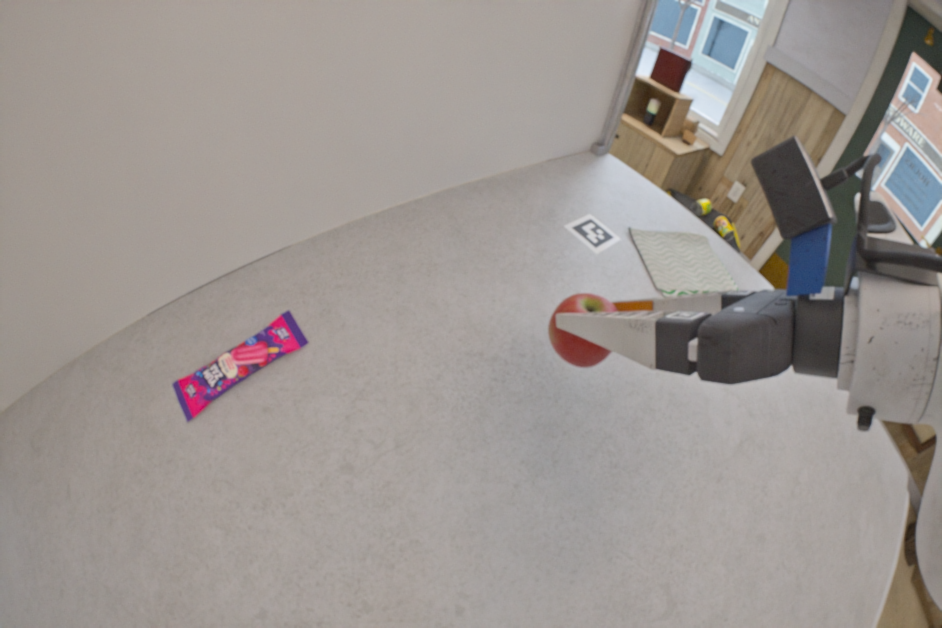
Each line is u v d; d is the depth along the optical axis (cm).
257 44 28.3
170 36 20.5
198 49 24.0
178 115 27.6
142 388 33.2
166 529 23.4
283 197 46.0
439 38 41.9
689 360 15.7
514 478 34.7
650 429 39.4
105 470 24.5
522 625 24.3
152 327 39.2
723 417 40.8
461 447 36.4
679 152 140.6
